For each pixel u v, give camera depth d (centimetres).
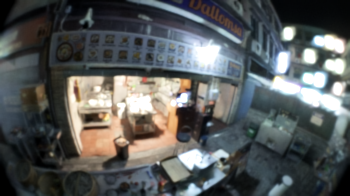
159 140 351.1
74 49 143.3
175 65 260.4
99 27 165.4
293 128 257.5
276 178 173.9
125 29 193.9
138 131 358.4
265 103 386.1
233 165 163.3
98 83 541.9
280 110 313.6
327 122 125.9
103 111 325.6
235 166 166.9
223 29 288.9
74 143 189.7
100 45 168.9
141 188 109.5
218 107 548.0
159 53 233.1
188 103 404.7
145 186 113.5
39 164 99.2
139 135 359.8
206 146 342.9
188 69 281.6
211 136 404.4
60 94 155.0
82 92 347.3
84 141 259.4
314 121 181.9
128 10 179.9
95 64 174.1
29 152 77.6
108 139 303.4
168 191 111.5
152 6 202.5
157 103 608.9
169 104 383.8
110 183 103.4
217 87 376.8
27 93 80.0
